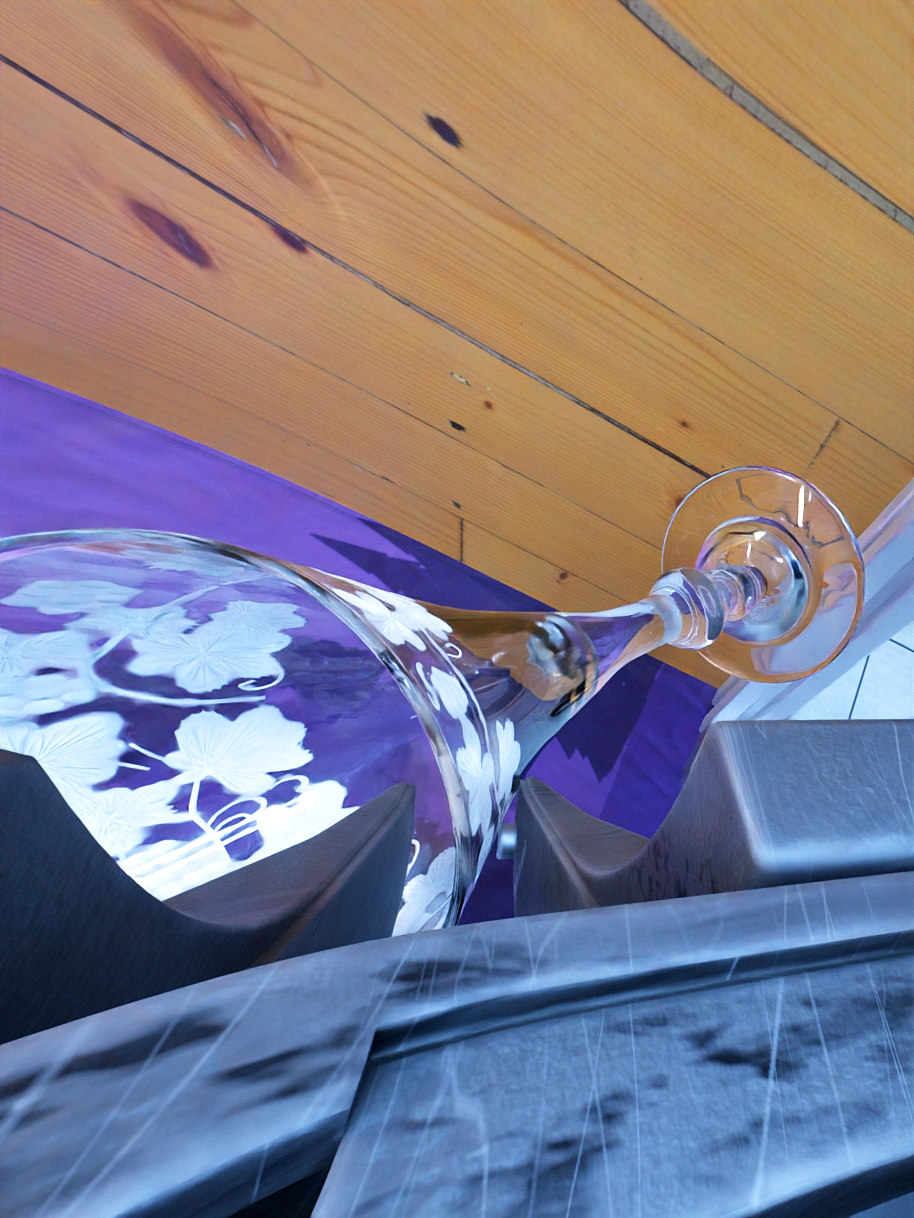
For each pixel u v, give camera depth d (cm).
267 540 51.6
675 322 32.4
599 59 25.0
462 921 48.0
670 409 36.8
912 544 33.4
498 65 26.3
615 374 35.9
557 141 27.5
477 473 46.1
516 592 57.2
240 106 31.3
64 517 48.8
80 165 36.6
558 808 11.2
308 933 6.9
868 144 24.4
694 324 32.2
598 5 24.0
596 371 36.1
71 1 31.1
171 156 34.4
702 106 25.0
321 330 39.7
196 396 48.1
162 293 41.3
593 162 27.7
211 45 30.0
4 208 40.2
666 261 30.1
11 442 49.7
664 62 24.4
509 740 12.6
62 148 36.2
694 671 60.0
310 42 28.4
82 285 42.8
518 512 48.4
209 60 30.5
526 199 29.8
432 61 27.1
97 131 34.8
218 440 51.6
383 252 34.3
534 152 28.2
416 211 31.9
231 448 52.0
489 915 48.7
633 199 28.4
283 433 48.7
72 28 31.8
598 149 27.3
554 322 34.4
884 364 31.0
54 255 41.6
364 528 54.3
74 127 35.1
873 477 36.5
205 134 32.9
